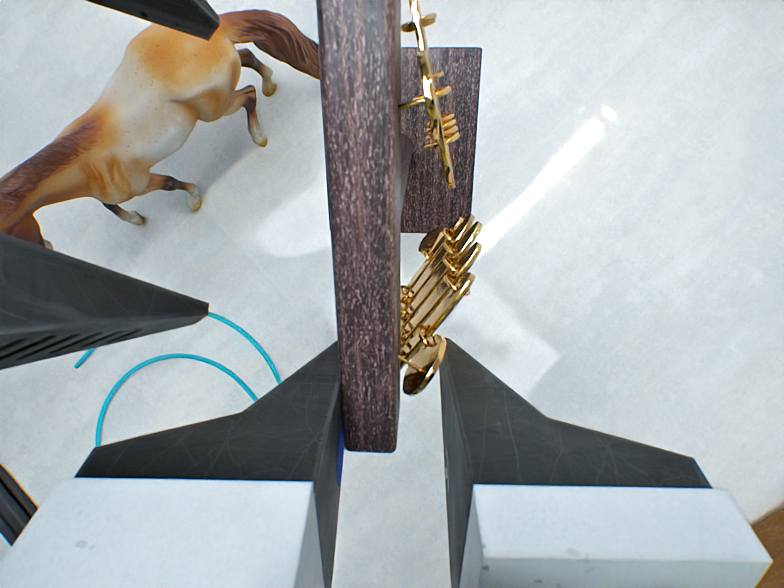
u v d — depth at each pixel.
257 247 0.397
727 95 0.366
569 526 0.069
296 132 0.396
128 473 0.079
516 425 0.092
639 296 0.369
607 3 0.375
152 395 0.402
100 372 0.407
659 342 0.367
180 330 0.401
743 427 0.360
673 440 0.364
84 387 0.408
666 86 0.370
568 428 0.091
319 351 0.390
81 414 0.407
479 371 0.114
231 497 0.072
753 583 0.068
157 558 0.064
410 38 0.389
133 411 0.403
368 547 0.384
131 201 0.407
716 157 0.366
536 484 0.078
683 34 0.370
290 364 0.392
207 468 0.080
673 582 0.068
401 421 0.383
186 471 0.079
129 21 0.411
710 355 0.363
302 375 0.111
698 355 0.364
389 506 0.383
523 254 0.377
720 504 0.072
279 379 0.389
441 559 0.378
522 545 0.067
